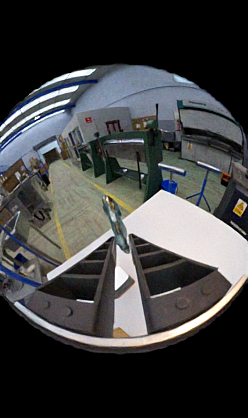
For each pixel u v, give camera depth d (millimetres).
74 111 7760
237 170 474
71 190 2670
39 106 3094
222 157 1541
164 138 3354
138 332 156
